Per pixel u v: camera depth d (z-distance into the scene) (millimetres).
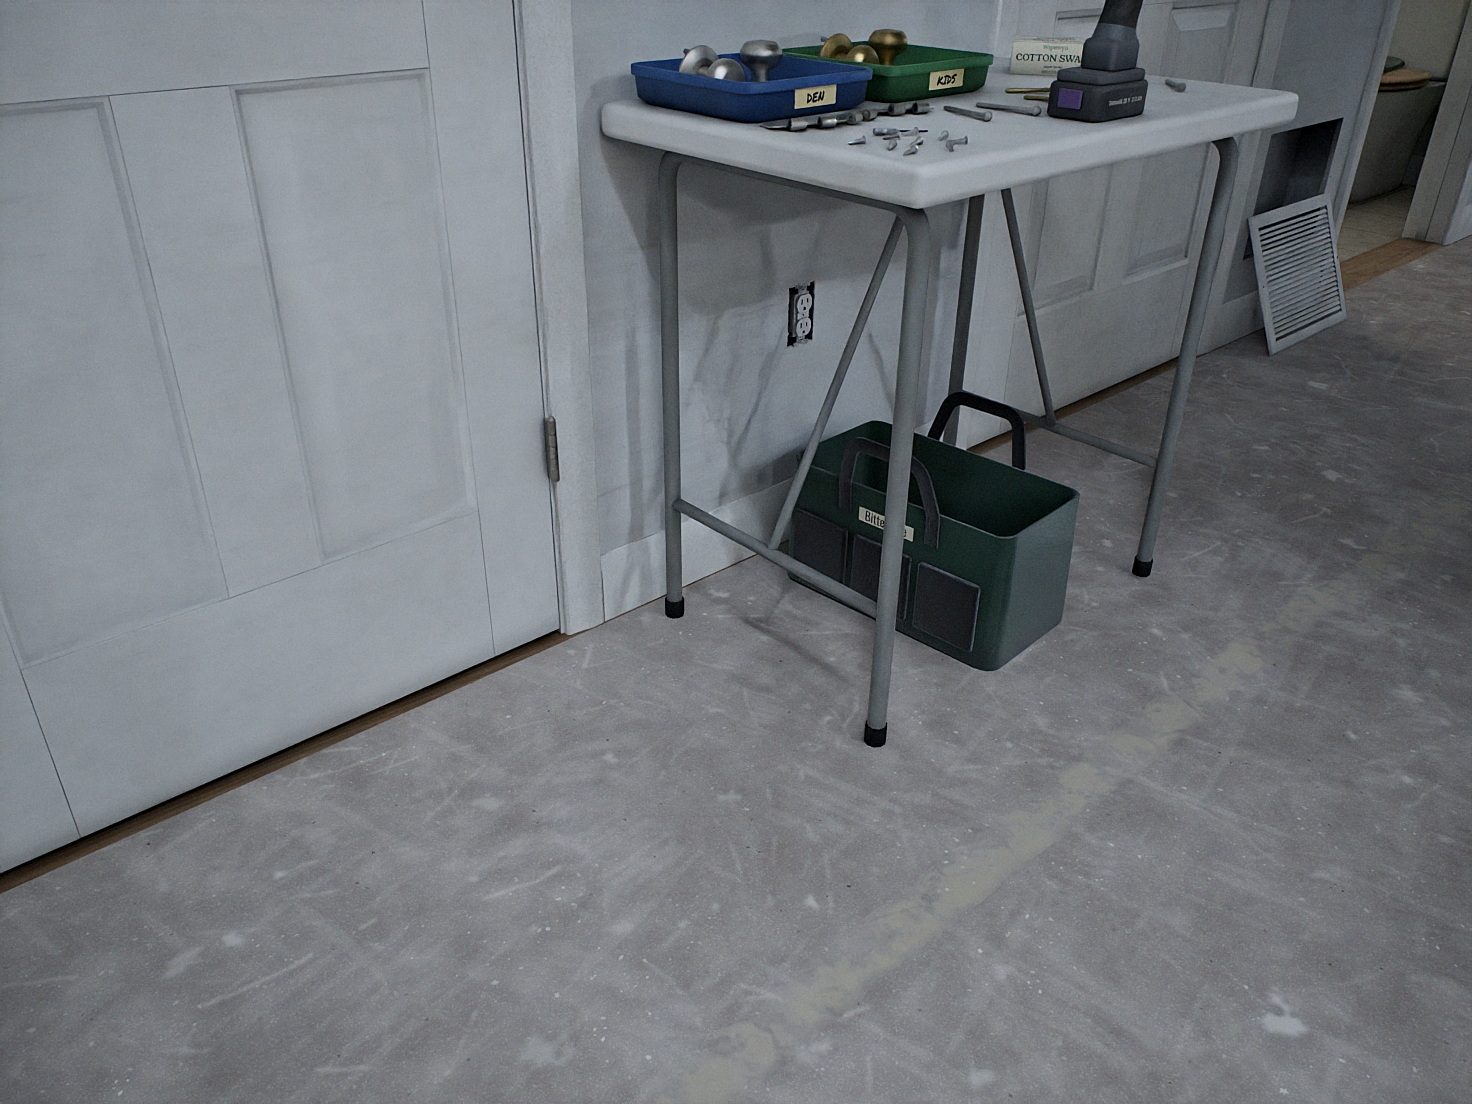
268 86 1187
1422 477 2277
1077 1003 1180
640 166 1535
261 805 1422
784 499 1984
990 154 1170
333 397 1365
